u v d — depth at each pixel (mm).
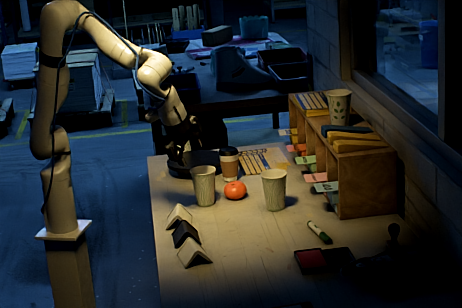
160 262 2165
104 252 4341
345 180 2299
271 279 2027
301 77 4070
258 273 2063
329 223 2322
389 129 2432
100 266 4183
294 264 2095
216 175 2766
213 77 4252
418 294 1897
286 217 2386
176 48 4914
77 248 2563
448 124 2080
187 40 5197
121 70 8170
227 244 2241
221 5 10243
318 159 2580
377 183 2314
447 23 1998
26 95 7842
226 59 3921
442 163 2080
